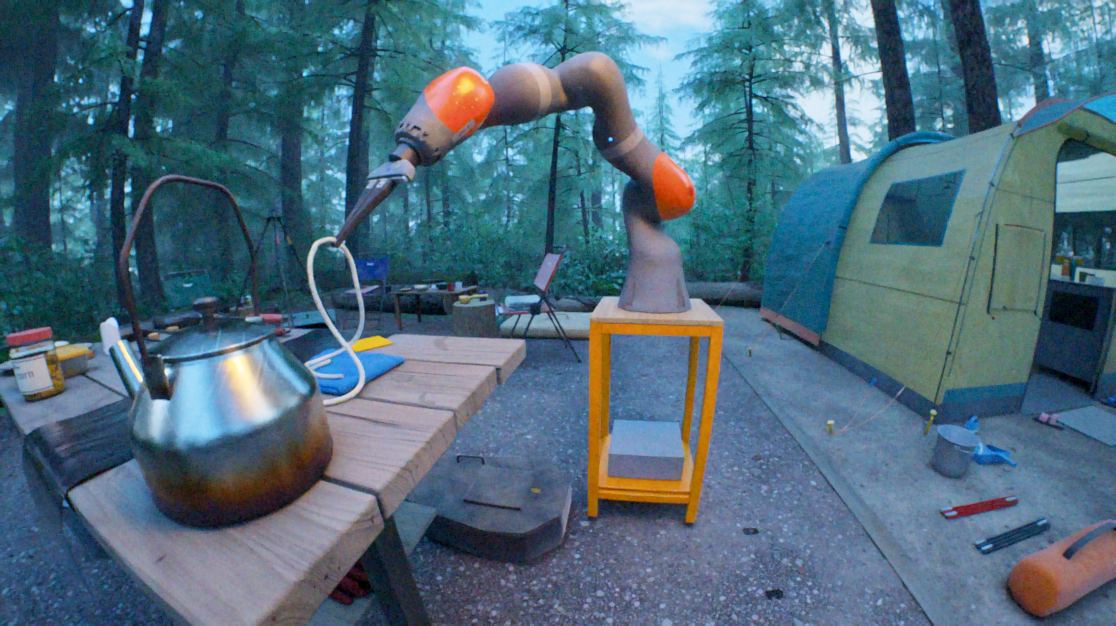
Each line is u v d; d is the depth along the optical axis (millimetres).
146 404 158
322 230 9259
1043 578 373
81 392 314
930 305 1561
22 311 2033
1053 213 1045
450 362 591
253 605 127
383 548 470
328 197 20067
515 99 661
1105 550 319
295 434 230
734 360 2760
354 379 452
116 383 371
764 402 1977
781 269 3753
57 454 169
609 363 1384
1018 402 1285
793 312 3390
